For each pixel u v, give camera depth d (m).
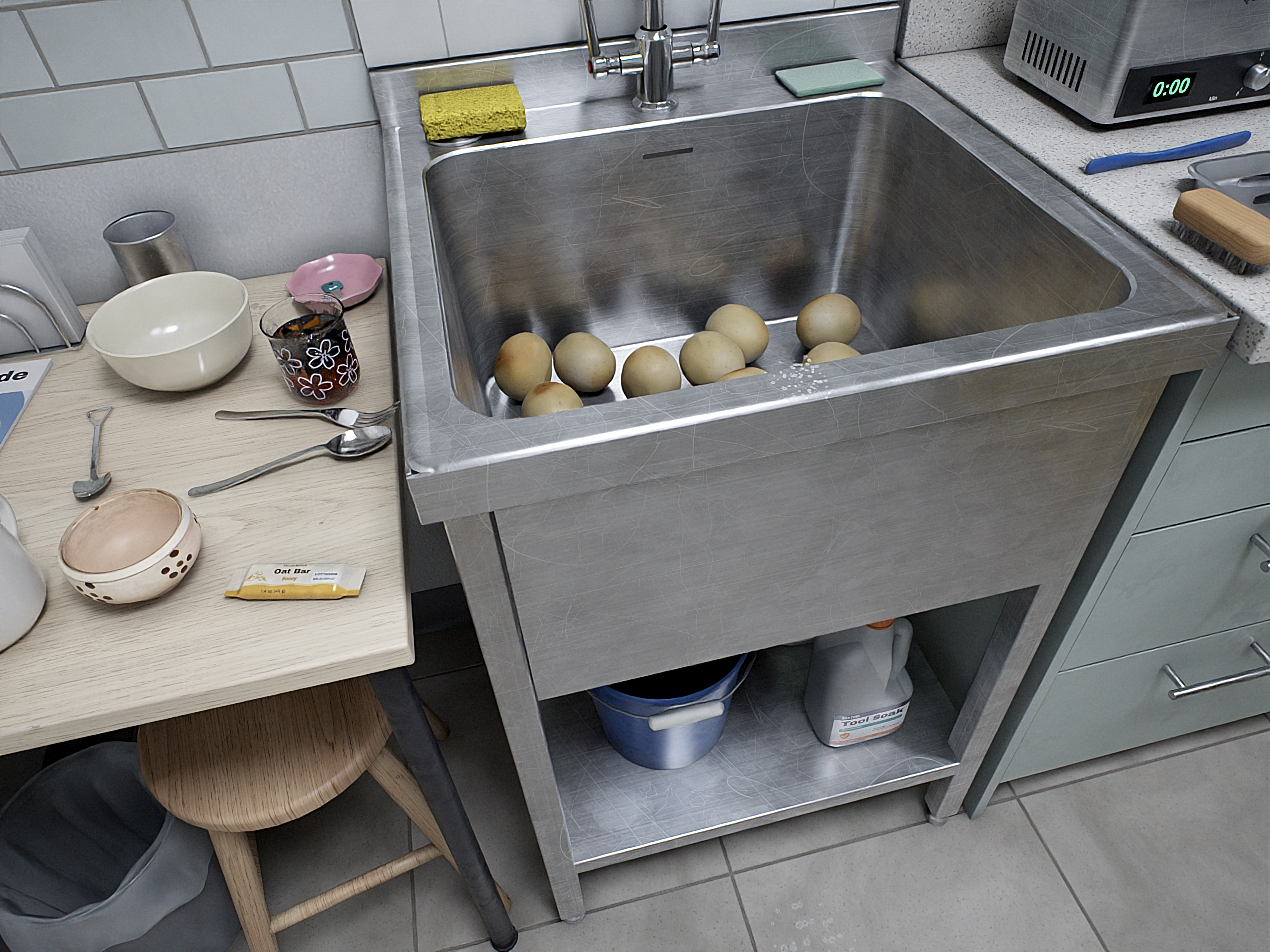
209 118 0.932
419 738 0.789
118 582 0.648
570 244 1.016
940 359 0.616
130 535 0.723
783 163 1.013
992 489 0.721
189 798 0.893
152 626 0.678
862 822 1.294
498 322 1.060
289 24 0.890
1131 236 0.724
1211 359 0.664
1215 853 1.238
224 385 0.902
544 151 0.939
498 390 1.075
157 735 0.948
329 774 0.905
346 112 0.960
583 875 1.257
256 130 0.951
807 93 0.975
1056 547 0.806
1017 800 1.308
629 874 1.255
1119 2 0.801
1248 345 0.649
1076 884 1.217
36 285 0.912
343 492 0.778
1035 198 0.785
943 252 0.941
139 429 0.856
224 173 0.974
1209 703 1.203
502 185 0.952
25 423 0.872
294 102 0.941
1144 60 0.820
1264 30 0.828
